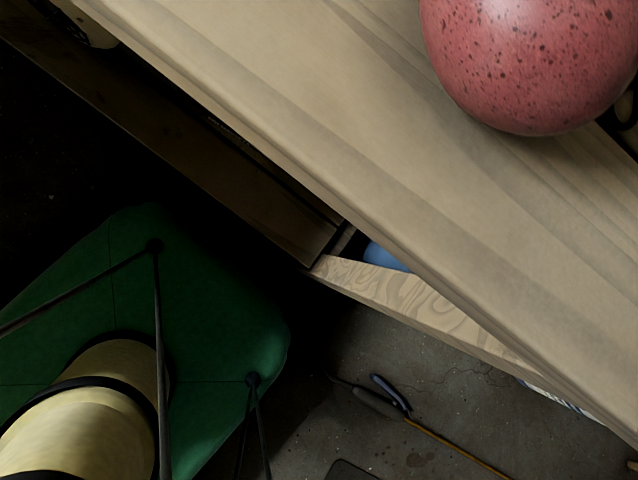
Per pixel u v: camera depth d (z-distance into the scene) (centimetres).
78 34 57.4
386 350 99.5
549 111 11.3
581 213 16.7
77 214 83.0
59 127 83.0
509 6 10.3
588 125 17.1
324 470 93.8
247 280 79.2
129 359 56.7
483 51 11.0
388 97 14.6
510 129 12.7
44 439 36.3
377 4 14.7
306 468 92.7
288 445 91.9
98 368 51.2
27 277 80.0
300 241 73.0
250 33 13.4
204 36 13.0
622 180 17.4
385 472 97.8
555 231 16.3
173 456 68.8
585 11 9.8
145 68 59.7
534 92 11.0
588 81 10.6
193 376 70.3
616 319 16.9
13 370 63.3
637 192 17.6
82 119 84.2
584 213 16.8
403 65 14.9
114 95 66.0
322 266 69.3
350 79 14.3
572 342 16.2
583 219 16.7
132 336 65.6
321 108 13.9
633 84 17.9
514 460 107.6
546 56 10.3
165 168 88.1
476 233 15.3
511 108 11.7
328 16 14.2
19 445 36.2
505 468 106.8
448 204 15.0
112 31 14.4
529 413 109.7
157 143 67.4
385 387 96.5
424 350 102.3
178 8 12.8
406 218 14.5
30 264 80.3
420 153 14.8
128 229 69.1
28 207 80.7
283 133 13.5
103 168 84.8
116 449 38.8
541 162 16.3
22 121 81.2
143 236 69.4
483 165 15.6
